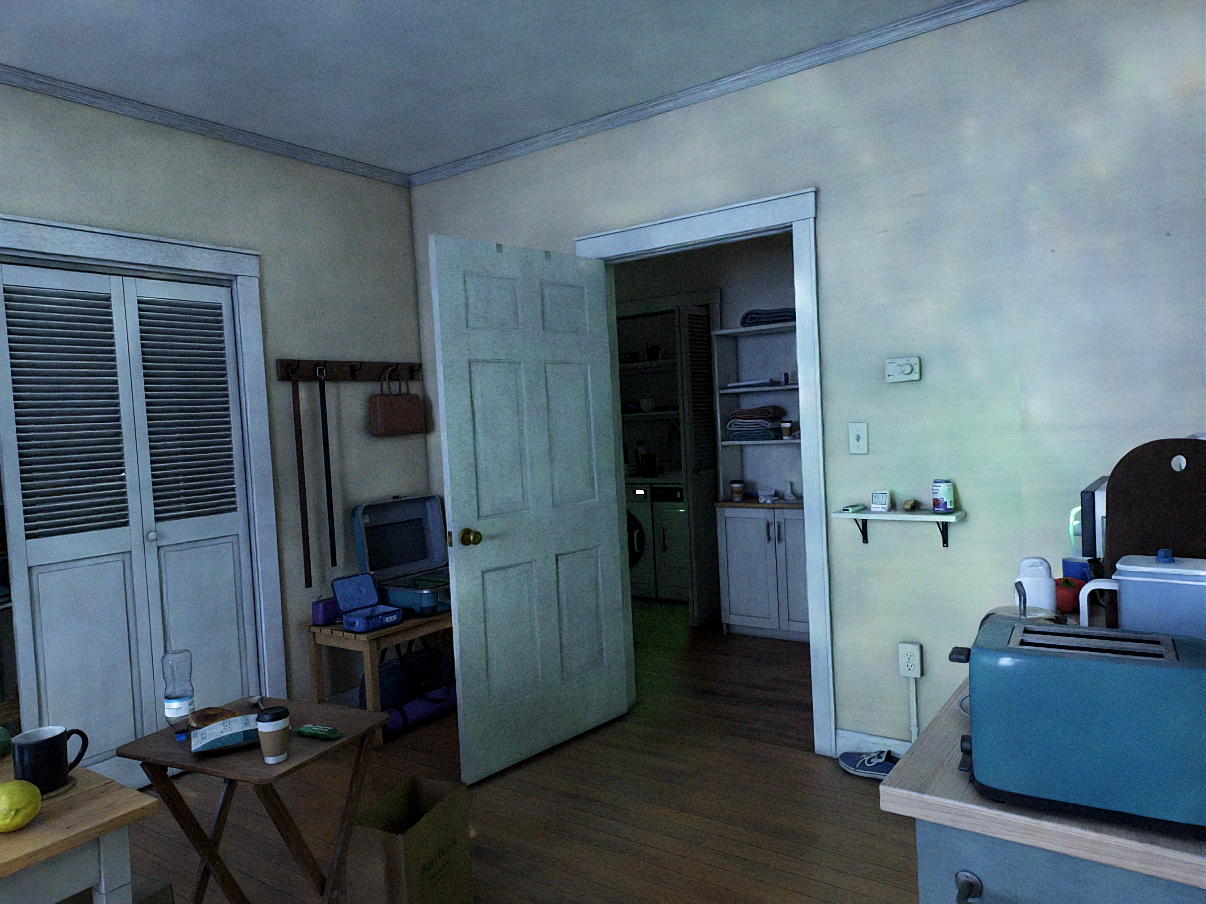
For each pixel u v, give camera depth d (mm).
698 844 2626
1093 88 2605
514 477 3287
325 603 3720
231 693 3567
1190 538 1407
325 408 3873
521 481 3314
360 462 4087
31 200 2975
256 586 3643
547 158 3844
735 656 4574
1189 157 2480
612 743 3458
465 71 3084
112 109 3191
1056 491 2731
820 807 2826
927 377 2938
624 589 3829
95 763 3143
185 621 3412
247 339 3597
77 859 1384
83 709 3107
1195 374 2503
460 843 2297
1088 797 955
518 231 3973
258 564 3632
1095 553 2103
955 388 2887
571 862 2560
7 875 1271
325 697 3908
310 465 3860
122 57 2858
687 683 4164
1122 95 2563
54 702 3031
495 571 3220
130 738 3238
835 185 3082
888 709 3098
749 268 5150
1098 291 2629
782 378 4820
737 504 4890
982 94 2782
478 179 4098
